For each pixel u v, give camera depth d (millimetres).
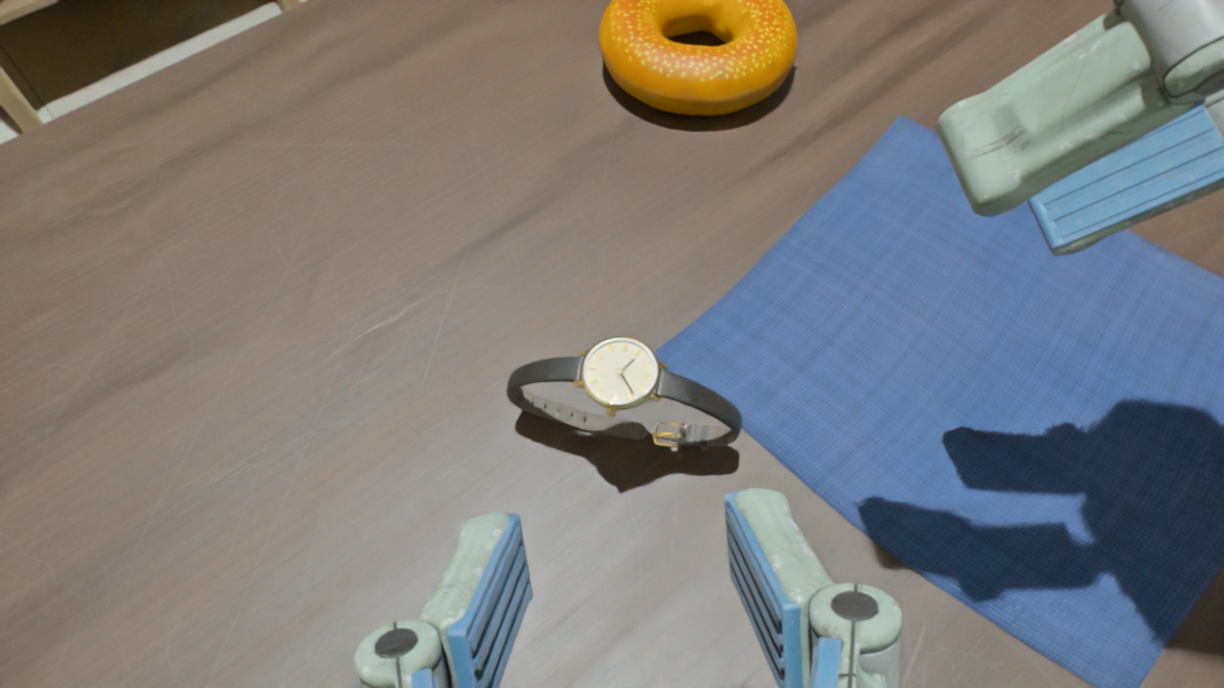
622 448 308
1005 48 435
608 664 264
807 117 410
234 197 393
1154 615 266
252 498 302
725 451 306
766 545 155
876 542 283
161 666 269
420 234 374
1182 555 277
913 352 327
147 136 420
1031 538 282
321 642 271
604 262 361
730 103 395
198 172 404
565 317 344
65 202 395
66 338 348
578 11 469
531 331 341
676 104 396
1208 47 130
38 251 377
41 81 1714
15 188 402
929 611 270
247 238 377
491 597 156
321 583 283
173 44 1771
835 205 374
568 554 286
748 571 161
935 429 307
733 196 381
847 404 315
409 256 367
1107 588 271
